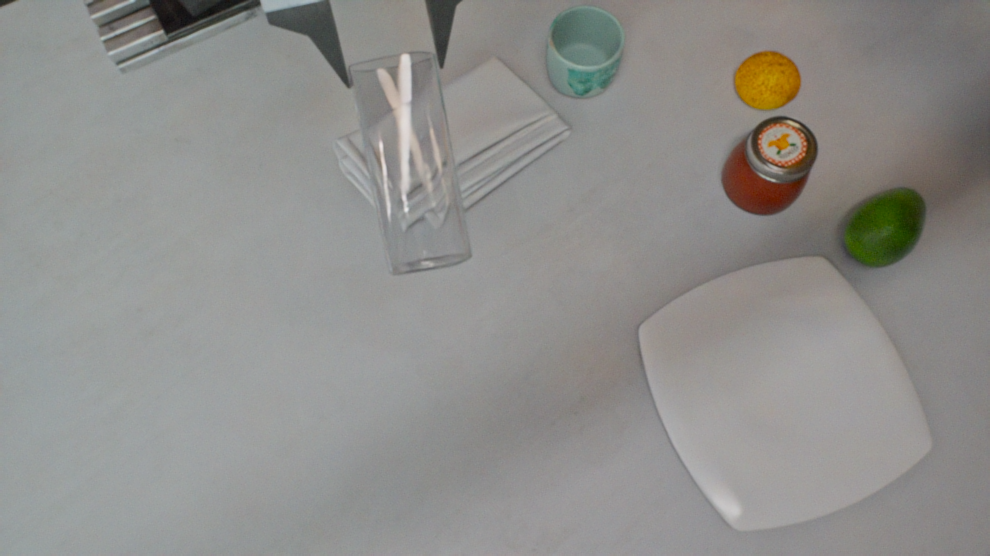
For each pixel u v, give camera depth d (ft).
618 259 2.755
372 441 2.538
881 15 3.114
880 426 2.489
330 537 2.436
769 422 2.515
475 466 2.510
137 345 2.652
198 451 2.529
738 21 3.106
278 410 2.574
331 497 2.478
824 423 2.506
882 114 2.956
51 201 2.841
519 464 2.511
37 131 2.942
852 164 2.883
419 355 2.637
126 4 2.989
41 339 2.661
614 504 2.468
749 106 2.970
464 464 2.512
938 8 3.124
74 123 2.953
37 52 3.065
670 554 2.416
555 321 2.677
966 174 2.867
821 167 2.879
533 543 2.428
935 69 3.025
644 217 2.811
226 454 2.525
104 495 2.482
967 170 2.873
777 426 2.509
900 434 2.481
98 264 2.755
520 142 2.805
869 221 2.586
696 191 2.847
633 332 2.663
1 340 2.660
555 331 2.665
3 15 3.127
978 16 3.110
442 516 2.457
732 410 2.517
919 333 2.658
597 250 2.767
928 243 2.773
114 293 2.717
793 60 3.041
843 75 3.017
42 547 2.428
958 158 2.890
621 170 2.877
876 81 3.007
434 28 1.603
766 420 2.517
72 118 2.961
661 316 2.628
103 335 2.665
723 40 3.075
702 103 2.975
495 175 2.787
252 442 2.538
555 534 2.437
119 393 2.595
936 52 3.052
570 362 2.627
